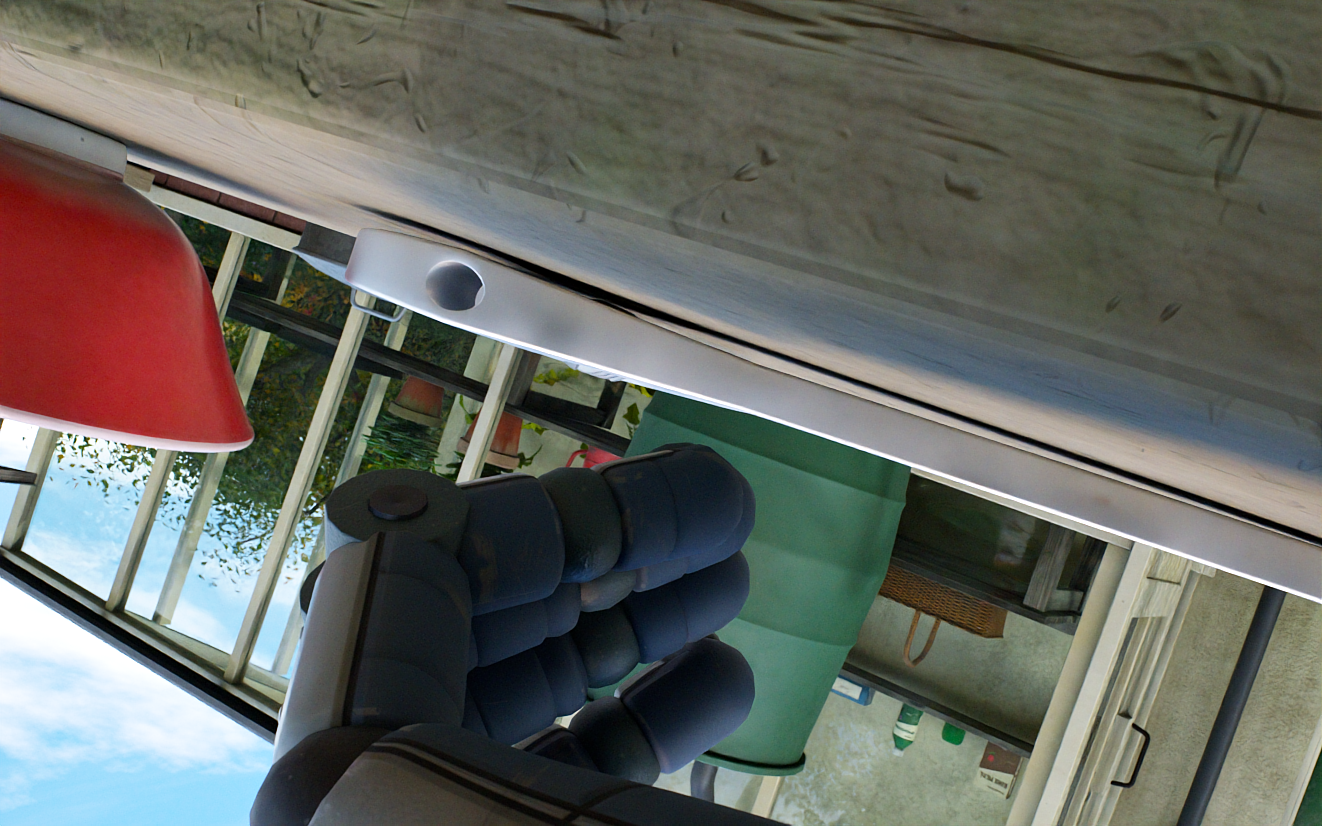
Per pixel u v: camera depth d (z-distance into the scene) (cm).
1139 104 10.4
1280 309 9.7
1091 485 21.5
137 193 33.8
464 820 8.7
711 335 25.1
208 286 34.8
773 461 216.5
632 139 12.4
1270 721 420.0
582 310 22.2
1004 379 12.9
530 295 21.9
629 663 16.6
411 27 13.8
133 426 29.9
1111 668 245.4
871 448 22.2
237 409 34.6
